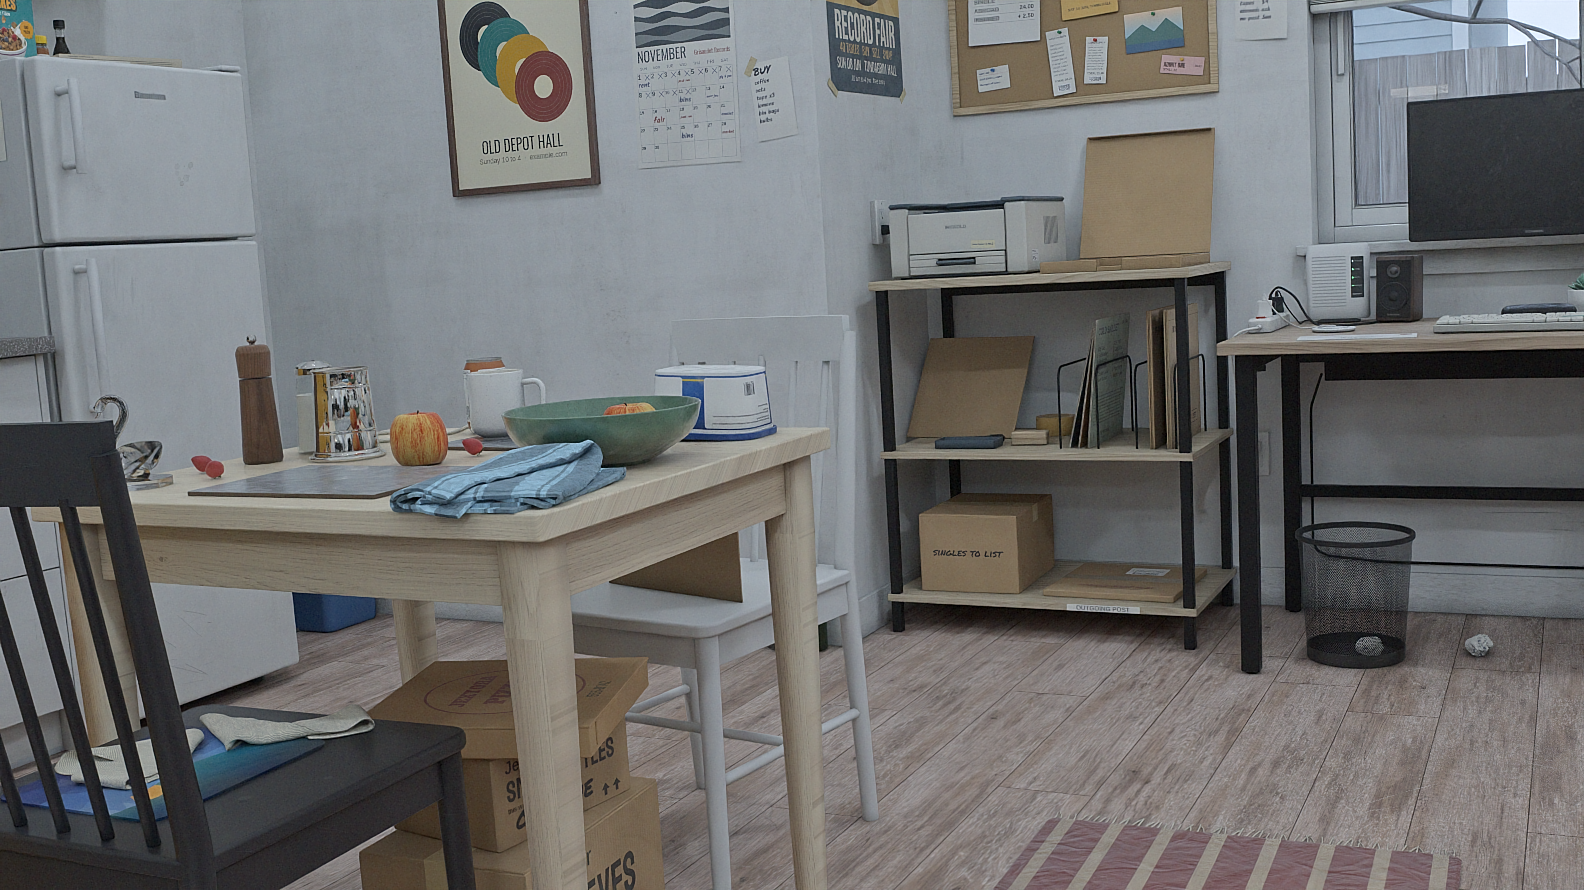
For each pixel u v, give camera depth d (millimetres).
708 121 3885
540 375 4226
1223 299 3966
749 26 3800
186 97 3554
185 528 1883
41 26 3928
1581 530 3706
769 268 3868
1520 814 2540
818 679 2234
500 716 2024
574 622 2425
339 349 4538
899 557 3995
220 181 3648
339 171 4446
